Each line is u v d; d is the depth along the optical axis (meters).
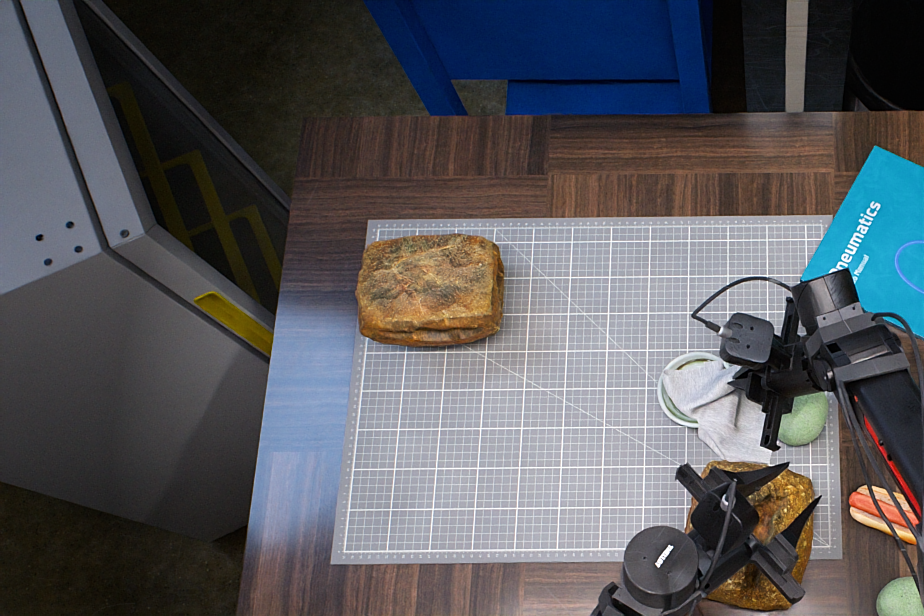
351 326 1.151
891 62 1.751
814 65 1.375
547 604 1.064
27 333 1.082
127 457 1.405
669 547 0.764
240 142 2.034
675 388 1.093
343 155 1.212
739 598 1.010
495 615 1.061
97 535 1.813
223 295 1.183
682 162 1.209
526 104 1.835
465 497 1.093
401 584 1.070
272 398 1.127
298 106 2.057
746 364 0.935
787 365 0.949
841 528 1.084
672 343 1.142
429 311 1.043
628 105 1.834
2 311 1.035
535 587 1.069
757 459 1.097
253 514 1.091
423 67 1.630
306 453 1.110
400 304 1.044
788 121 1.224
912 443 0.743
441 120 1.225
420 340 1.061
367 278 1.056
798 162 1.209
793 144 1.216
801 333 1.146
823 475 1.100
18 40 1.095
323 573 1.073
